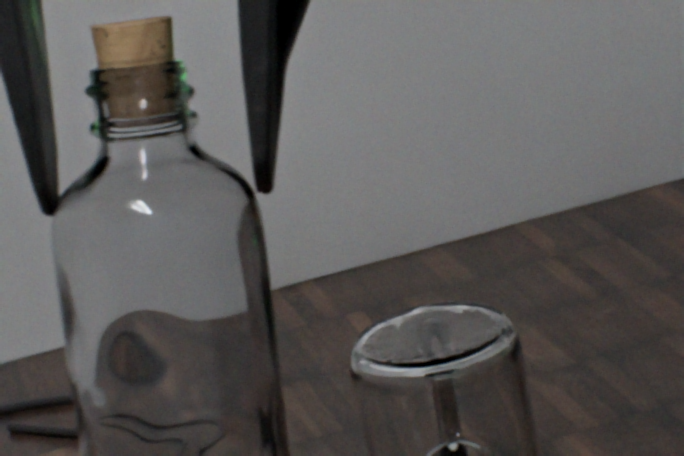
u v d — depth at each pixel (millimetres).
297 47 910
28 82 371
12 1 367
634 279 870
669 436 724
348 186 934
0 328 907
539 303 864
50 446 816
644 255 894
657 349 797
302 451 768
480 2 927
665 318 825
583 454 723
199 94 903
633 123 964
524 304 866
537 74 945
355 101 924
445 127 939
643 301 845
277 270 936
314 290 928
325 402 807
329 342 866
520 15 934
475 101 940
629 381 774
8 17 367
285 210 929
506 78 941
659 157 973
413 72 928
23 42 369
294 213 930
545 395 776
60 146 893
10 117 883
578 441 734
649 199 961
